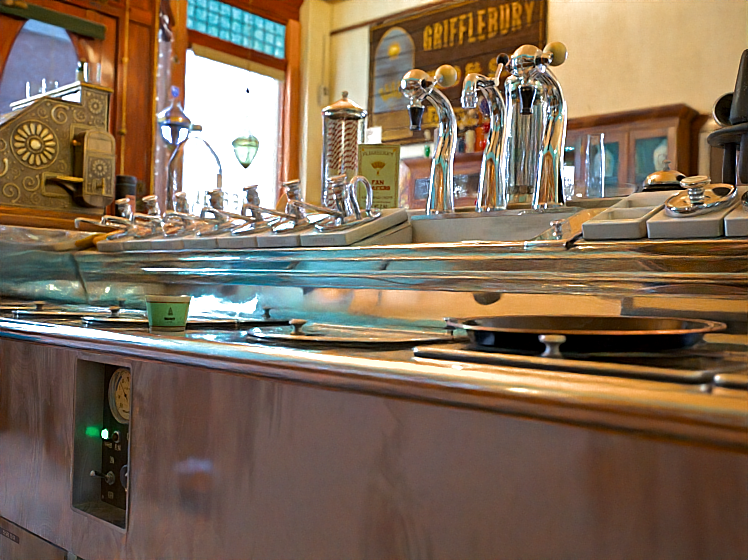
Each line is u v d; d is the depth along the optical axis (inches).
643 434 23.10
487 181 59.96
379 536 29.93
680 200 45.78
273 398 34.33
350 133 80.85
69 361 47.08
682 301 44.46
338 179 63.22
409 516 28.96
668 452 22.53
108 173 98.48
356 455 30.86
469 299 54.58
